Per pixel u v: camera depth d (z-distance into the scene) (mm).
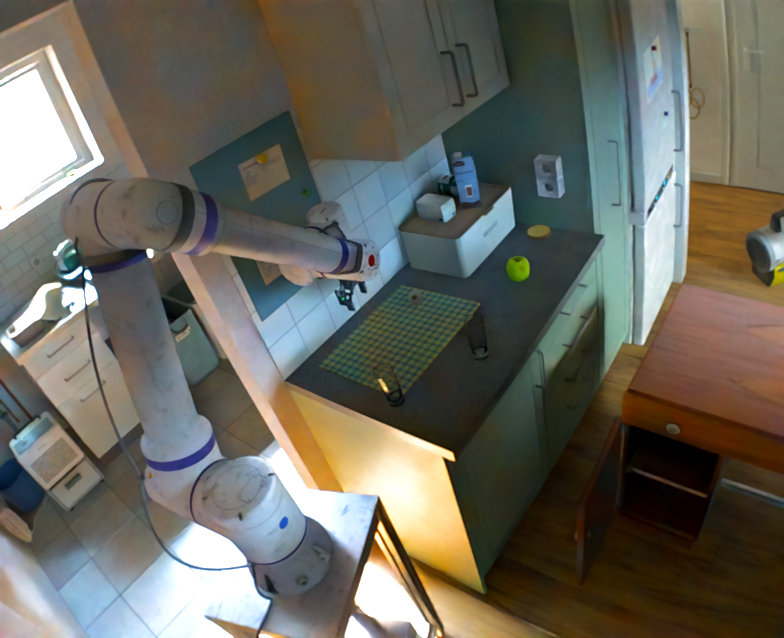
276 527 997
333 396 1549
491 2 1526
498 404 1516
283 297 1584
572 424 2116
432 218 1872
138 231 803
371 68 1236
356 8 1146
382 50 1225
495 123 1834
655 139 2059
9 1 840
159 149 1206
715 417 1314
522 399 1645
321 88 1373
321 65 1321
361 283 1648
